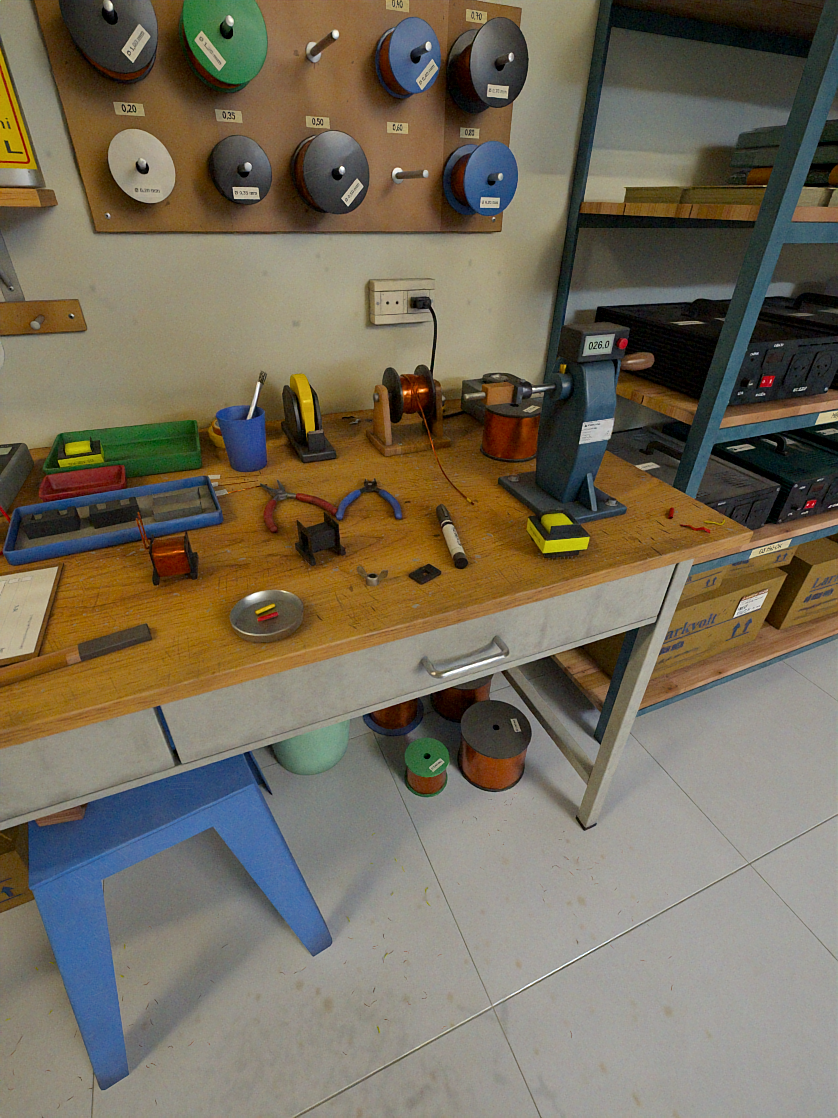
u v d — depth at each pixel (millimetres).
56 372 861
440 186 924
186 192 793
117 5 612
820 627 1553
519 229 1033
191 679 477
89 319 842
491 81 801
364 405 1096
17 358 831
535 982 918
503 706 1256
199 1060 826
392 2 773
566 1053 841
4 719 437
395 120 849
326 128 819
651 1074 823
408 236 962
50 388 869
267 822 764
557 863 1082
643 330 1040
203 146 774
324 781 1225
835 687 1495
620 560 648
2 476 724
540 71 908
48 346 839
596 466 718
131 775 560
